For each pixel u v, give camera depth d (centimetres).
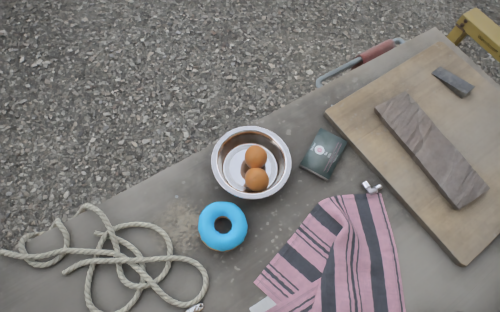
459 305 67.8
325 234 71.1
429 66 92.2
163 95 175.2
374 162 77.8
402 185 76.0
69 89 170.8
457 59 94.4
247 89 182.2
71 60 179.1
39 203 145.9
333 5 216.1
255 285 65.6
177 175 73.6
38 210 144.6
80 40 185.1
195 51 190.0
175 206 70.7
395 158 78.8
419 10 222.8
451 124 84.6
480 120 86.0
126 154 159.4
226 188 68.8
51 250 64.7
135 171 156.4
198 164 75.2
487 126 85.4
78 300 61.5
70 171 153.3
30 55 177.9
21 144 156.6
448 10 225.4
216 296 64.1
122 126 165.2
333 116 82.1
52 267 63.4
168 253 65.4
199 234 68.7
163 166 158.6
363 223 72.9
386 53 95.1
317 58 196.4
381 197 75.9
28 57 177.0
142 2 201.6
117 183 153.0
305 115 83.6
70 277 63.0
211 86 180.7
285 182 70.7
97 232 65.9
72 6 194.8
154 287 61.7
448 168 76.7
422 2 225.4
